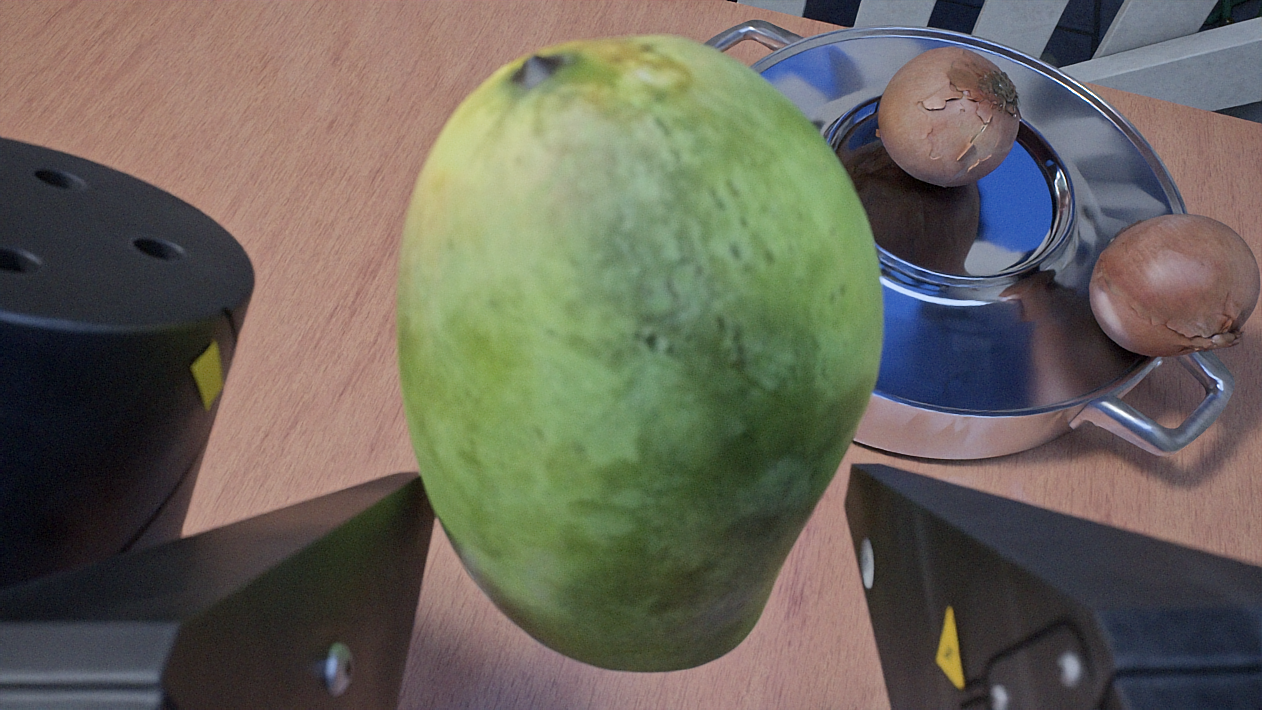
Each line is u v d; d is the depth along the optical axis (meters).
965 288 0.498
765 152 0.112
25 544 0.121
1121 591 0.080
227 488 0.501
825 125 0.565
